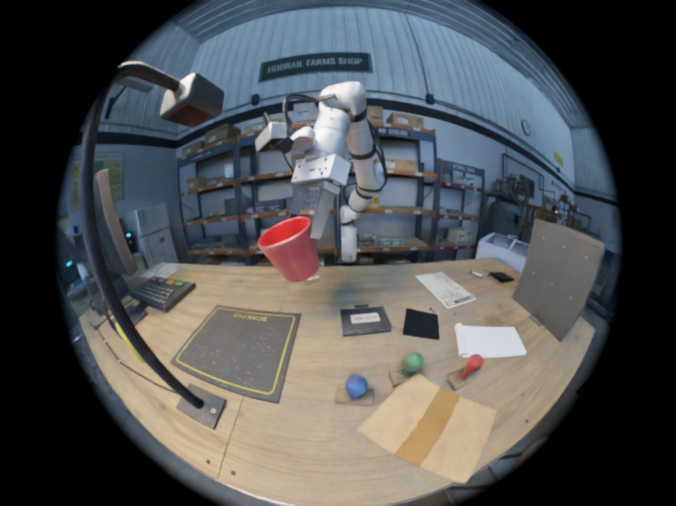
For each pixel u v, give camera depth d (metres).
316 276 0.638
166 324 0.300
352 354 0.307
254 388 0.210
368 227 2.400
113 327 0.158
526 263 0.321
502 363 0.189
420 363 0.201
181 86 0.097
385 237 2.370
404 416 0.161
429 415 0.150
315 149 0.267
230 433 0.113
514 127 1.594
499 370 0.177
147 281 0.459
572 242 0.138
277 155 2.050
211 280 0.587
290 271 0.283
